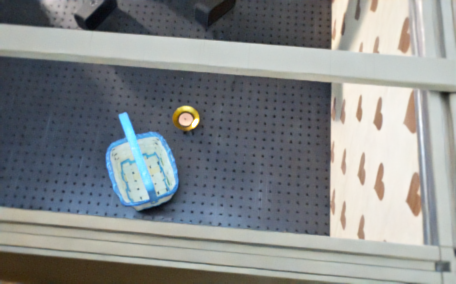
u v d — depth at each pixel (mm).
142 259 461
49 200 1219
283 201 1218
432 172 498
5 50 534
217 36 1409
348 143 1070
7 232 470
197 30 1422
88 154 1266
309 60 527
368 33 974
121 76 1357
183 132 1292
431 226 498
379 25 895
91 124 1300
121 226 473
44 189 1231
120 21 1429
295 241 467
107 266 512
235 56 529
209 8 1232
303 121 1304
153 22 1428
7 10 1444
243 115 1311
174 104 1323
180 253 463
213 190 1229
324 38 1407
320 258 470
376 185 826
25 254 471
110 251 463
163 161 1204
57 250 465
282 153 1268
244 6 1450
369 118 910
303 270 457
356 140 998
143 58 528
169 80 1352
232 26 1422
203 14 1245
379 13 902
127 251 464
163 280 630
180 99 1329
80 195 1224
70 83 1348
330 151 1270
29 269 667
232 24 1425
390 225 733
